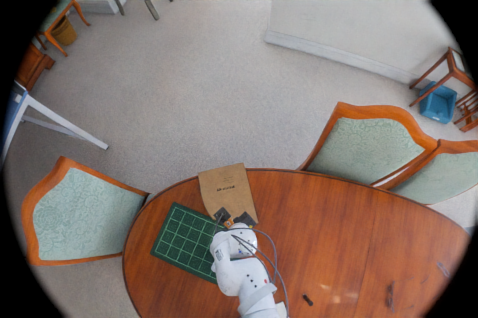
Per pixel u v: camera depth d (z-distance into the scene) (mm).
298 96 1936
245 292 457
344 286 816
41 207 653
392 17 1454
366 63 1953
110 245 964
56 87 1987
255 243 563
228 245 548
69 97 1946
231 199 907
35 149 1782
